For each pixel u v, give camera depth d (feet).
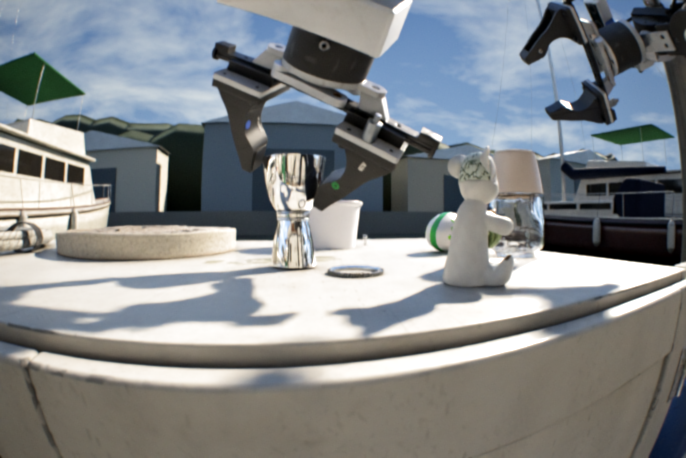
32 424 0.215
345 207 1.443
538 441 0.442
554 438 0.454
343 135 0.707
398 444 0.348
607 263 0.886
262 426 0.305
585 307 0.501
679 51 0.707
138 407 0.268
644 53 0.852
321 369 0.354
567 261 0.978
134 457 0.262
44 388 0.230
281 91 0.802
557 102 1.150
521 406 0.398
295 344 0.371
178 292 0.573
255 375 0.328
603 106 1.041
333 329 0.422
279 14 0.447
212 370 0.327
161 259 0.984
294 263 0.883
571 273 0.763
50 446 0.222
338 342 0.384
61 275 0.596
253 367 0.357
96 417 0.251
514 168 1.063
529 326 0.462
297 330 0.413
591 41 0.963
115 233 0.902
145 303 0.476
